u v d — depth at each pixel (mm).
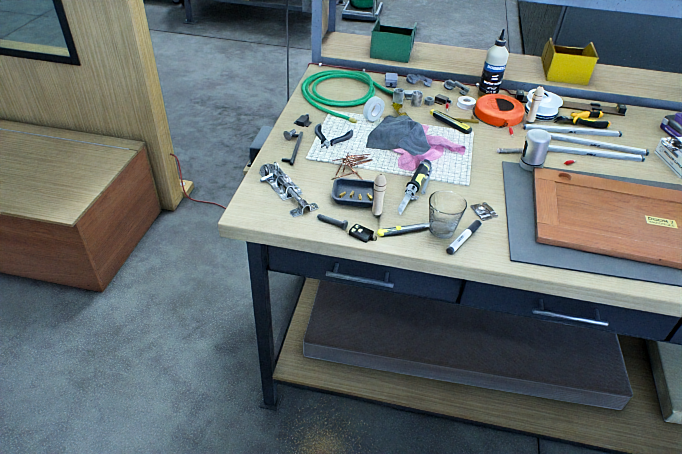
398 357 1694
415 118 1664
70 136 2370
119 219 2259
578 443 1643
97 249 2134
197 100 3450
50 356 1987
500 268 1190
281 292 2264
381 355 1701
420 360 1688
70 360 1978
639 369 1809
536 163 1444
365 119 1638
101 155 2271
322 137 1532
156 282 2278
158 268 2339
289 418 1841
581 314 1281
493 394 1717
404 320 1800
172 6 4654
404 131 1543
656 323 1250
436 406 1677
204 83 3625
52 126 2430
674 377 1703
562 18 3029
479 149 1547
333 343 1719
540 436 1660
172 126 3205
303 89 1753
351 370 1762
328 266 1353
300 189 1365
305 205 1287
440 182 1420
